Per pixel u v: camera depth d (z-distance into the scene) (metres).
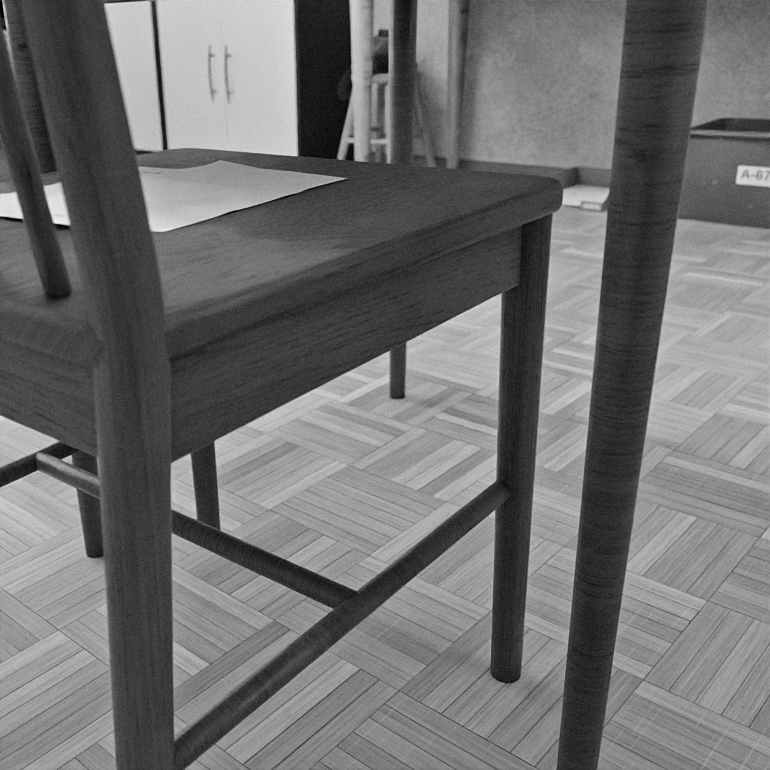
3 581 1.030
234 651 0.898
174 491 1.206
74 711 0.830
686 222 2.477
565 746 0.641
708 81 2.729
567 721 0.633
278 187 0.687
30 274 0.488
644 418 0.535
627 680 0.835
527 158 3.214
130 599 0.437
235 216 0.603
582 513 0.575
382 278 0.523
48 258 0.433
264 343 0.472
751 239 2.278
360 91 2.867
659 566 0.999
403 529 1.093
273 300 0.455
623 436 0.536
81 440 0.452
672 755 0.751
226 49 3.494
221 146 3.709
